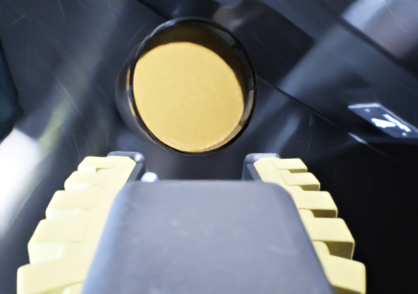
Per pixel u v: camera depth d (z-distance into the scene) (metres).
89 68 0.331
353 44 0.263
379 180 0.461
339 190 0.440
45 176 0.324
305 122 0.418
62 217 0.109
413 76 0.274
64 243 0.096
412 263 0.488
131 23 0.342
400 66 0.268
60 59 0.323
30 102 0.316
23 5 0.311
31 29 0.314
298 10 0.252
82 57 0.329
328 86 0.344
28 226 0.321
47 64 0.319
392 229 0.473
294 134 0.414
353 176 0.447
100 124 0.337
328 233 0.101
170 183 0.051
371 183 0.457
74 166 0.331
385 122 0.363
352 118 0.395
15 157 0.315
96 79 0.334
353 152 0.445
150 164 0.356
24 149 0.317
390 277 0.476
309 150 0.422
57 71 0.322
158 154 0.358
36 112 0.318
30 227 0.322
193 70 0.251
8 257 0.318
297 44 0.295
